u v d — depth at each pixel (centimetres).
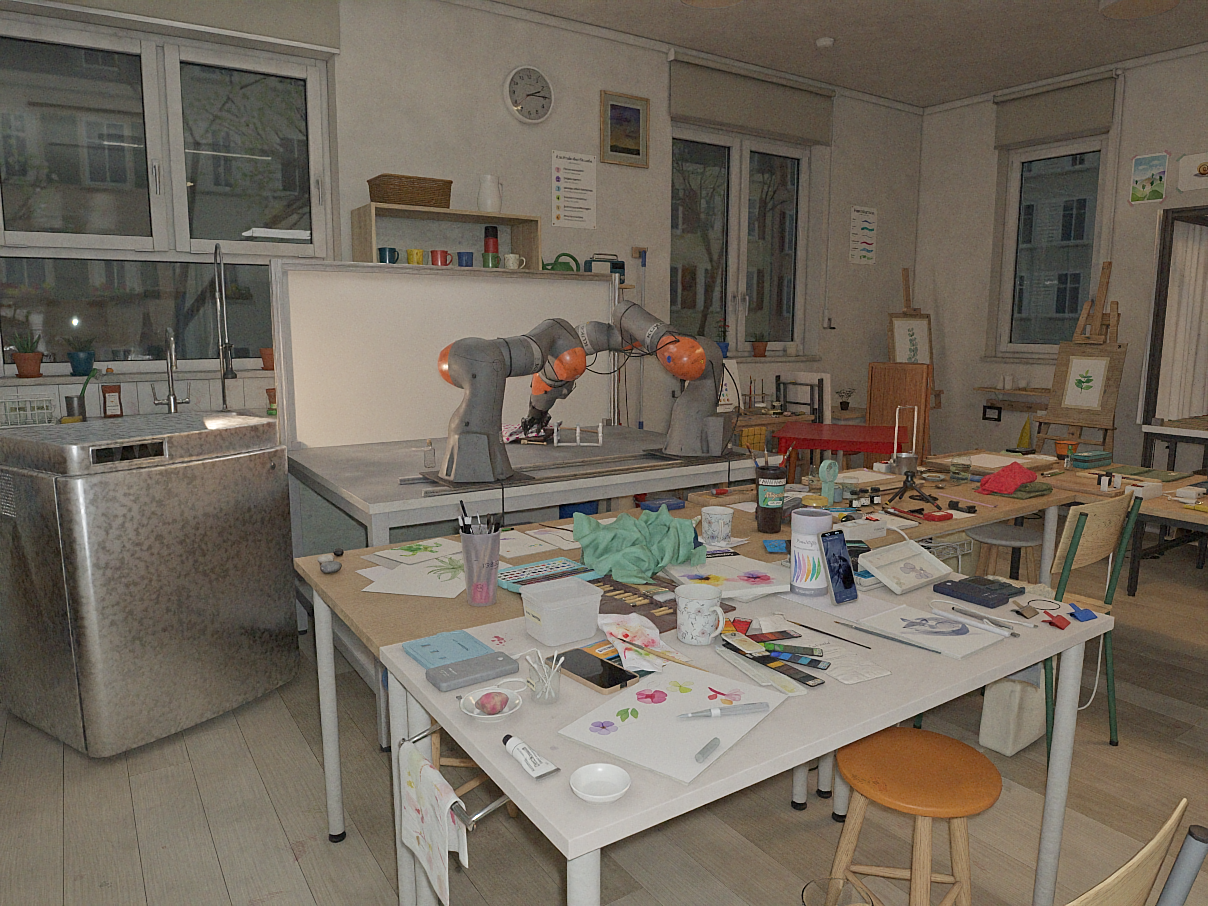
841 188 588.7
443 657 135.4
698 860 197.6
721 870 193.9
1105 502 224.4
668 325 319.9
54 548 228.0
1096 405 478.4
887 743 166.2
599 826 90.9
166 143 363.4
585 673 129.1
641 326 323.5
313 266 326.7
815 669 133.0
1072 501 272.4
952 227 616.0
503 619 155.4
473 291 369.8
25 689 251.7
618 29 464.7
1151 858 74.5
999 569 436.7
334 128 394.3
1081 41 471.2
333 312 336.6
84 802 218.2
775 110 541.2
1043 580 277.6
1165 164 490.4
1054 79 539.8
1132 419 520.4
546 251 462.7
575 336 286.0
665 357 303.3
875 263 620.0
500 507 257.7
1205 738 254.1
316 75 392.7
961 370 620.5
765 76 527.4
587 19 449.4
